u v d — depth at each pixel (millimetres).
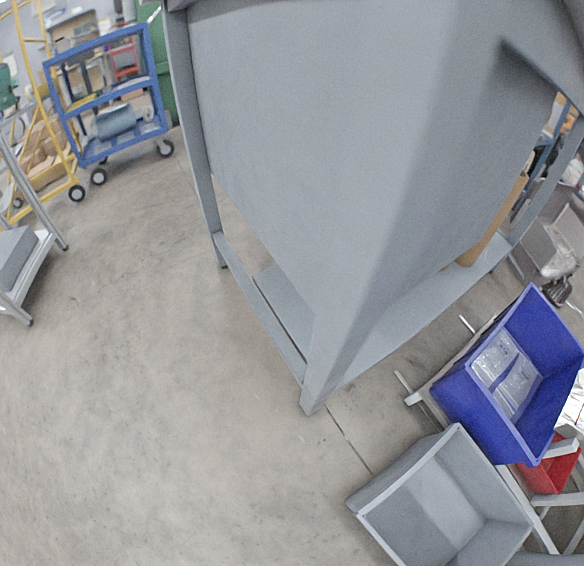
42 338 755
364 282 169
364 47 80
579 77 143
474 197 302
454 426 479
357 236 154
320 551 459
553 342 544
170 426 644
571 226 938
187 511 506
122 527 439
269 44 191
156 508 497
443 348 802
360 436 650
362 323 227
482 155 226
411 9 53
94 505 459
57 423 584
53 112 3277
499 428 407
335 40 133
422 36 58
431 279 728
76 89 2223
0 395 578
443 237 342
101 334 793
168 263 983
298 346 606
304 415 686
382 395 718
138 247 1034
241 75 268
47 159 1497
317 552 457
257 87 252
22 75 2160
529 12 53
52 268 963
